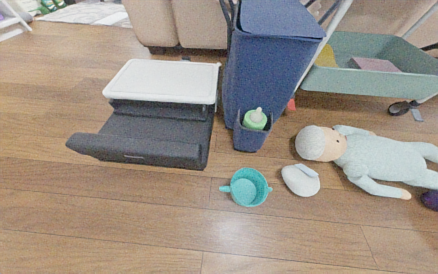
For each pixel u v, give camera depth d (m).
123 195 0.349
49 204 0.332
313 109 0.556
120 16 1.067
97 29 0.936
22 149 0.411
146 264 0.277
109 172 0.381
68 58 0.712
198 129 0.403
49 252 0.283
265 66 0.263
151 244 0.296
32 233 0.299
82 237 0.298
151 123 0.409
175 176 0.381
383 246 0.308
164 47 0.721
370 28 0.634
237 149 0.433
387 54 0.571
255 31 0.227
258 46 0.239
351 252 0.300
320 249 0.301
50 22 0.977
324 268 0.283
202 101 0.386
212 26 0.628
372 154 0.347
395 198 0.368
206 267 0.278
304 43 0.226
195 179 0.378
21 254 0.279
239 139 0.365
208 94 0.400
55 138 0.437
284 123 0.508
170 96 0.389
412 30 0.508
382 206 0.356
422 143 0.394
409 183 0.360
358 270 0.283
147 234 0.305
